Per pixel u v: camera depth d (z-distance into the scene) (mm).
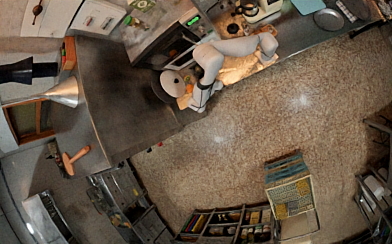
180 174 2534
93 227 2137
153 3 612
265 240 1383
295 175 1204
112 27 771
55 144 2056
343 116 1272
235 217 1990
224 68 1086
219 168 2180
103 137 664
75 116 738
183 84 1226
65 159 1057
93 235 2028
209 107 2060
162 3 610
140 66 812
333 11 572
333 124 1359
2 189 760
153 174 2850
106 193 2350
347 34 993
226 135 2033
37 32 378
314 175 1561
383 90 840
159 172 2757
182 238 1935
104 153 634
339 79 1219
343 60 1131
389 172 540
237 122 1932
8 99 556
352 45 998
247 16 864
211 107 2047
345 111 1247
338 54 1148
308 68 1394
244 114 1871
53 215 1471
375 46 763
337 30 619
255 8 752
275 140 1752
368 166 1051
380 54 741
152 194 3034
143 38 700
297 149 1636
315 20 676
